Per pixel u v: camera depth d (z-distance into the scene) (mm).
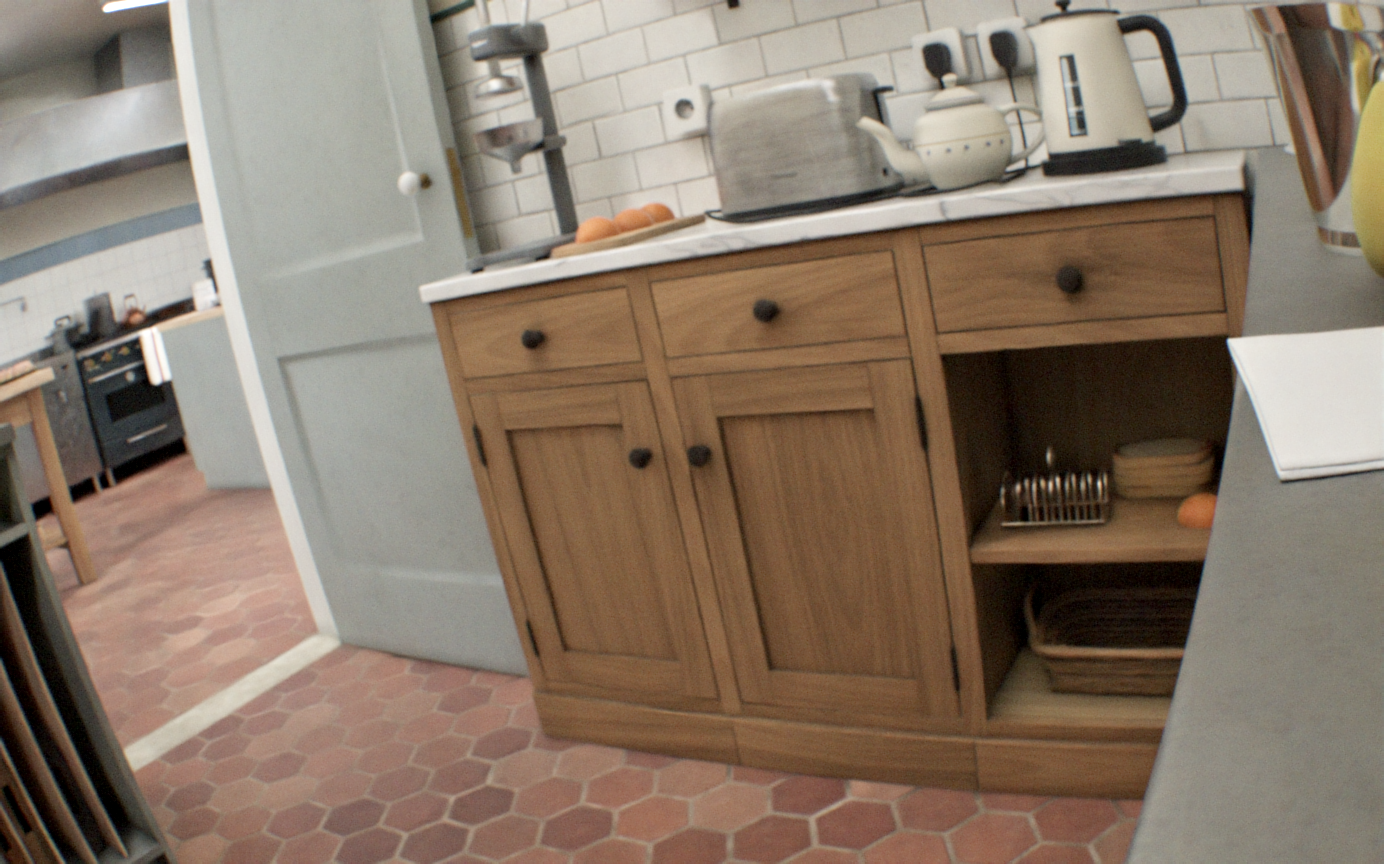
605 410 1707
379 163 2060
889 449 1469
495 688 2293
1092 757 1431
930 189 1485
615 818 1709
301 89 2128
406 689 2367
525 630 1976
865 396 1463
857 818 1568
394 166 2041
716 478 1637
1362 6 395
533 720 2111
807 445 1545
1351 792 118
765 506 1616
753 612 1682
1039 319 1299
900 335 1407
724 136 1552
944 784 1582
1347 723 134
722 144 1559
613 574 1823
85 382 5690
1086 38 1243
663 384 1632
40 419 3649
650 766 1852
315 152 2161
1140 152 1253
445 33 2060
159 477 5842
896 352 1418
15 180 5020
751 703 1747
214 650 2834
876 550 1540
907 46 1602
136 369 6024
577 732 1979
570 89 1951
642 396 1660
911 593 1522
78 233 6309
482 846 1686
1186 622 1555
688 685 1806
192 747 2221
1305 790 124
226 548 3921
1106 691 1499
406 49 1922
